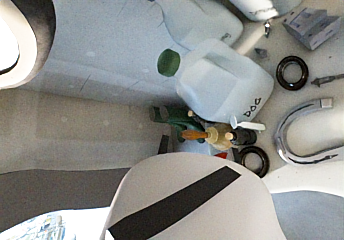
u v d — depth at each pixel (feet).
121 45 2.571
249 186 0.215
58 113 3.817
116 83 3.717
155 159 0.251
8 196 1.173
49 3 0.607
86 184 1.558
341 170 0.955
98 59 2.839
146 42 2.563
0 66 0.916
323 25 0.980
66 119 3.913
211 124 1.750
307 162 1.045
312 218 2.757
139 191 0.205
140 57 2.907
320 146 1.022
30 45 0.724
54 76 3.117
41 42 0.720
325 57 1.050
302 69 1.123
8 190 1.176
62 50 2.442
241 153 1.450
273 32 1.349
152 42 2.576
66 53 2.539
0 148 2.946
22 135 3.148
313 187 1.028
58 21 1.868
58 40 2.198
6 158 2.951
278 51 1.319
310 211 2.770
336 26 0.990
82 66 2.970
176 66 0.959
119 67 3.138
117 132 4.670
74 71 3.084
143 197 0.195
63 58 2.645
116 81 3.632
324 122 1.019
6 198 1.168
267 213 0.191
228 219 0.166
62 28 1.996
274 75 1.340
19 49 0.761
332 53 1.033
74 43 2.358
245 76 1.108
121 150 4.618
